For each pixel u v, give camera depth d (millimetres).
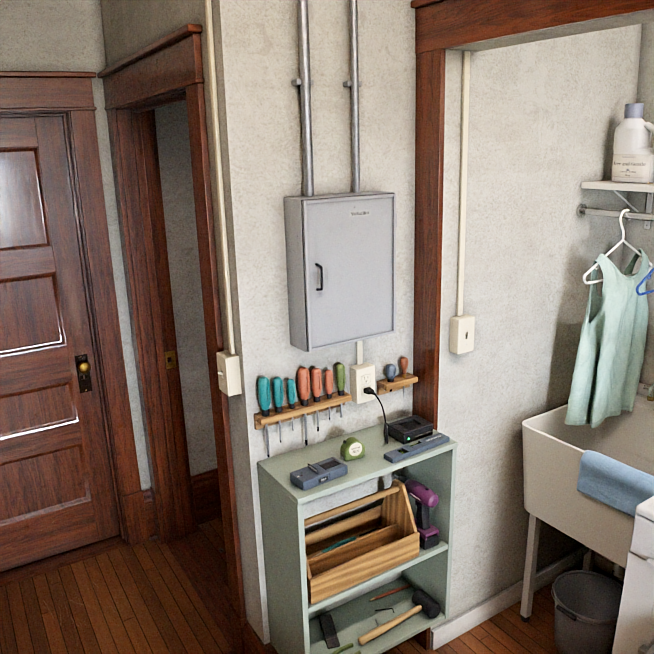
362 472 1742
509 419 2235
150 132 2512
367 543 1950
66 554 2901
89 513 2934
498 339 2103
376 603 2150
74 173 2500
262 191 1635
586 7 1305
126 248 2574
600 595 2314
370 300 1786
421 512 1975
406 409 2098
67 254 2620
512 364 2173
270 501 1783
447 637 2320
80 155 2454
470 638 2346
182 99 1938
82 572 2780
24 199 2493
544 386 2303
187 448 2939
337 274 1704
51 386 2711
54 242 2581
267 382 1726
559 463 2071
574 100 2041
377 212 1728
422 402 2056
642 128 2024
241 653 2157
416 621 2059
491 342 2087
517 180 1979
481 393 2119
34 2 2256
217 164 1610
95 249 2570
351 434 1974
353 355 1924
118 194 2531
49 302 2637
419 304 1982
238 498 1958
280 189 1662
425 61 1762
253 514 1866
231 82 1523
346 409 1958
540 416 2246
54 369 2699
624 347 2146
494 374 2133
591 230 2244
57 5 2299
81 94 2401
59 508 2851
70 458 2839
